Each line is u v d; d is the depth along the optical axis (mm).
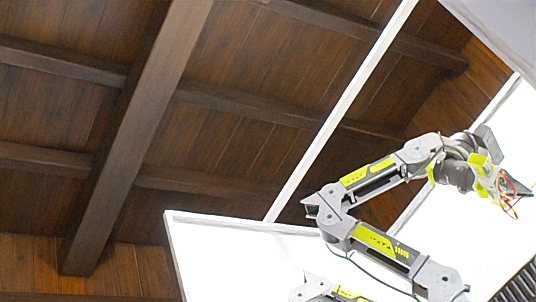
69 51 2766
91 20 2716
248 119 3393
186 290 1775
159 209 3663
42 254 3399
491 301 834
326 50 3235
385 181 1307
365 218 4032
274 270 2058
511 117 2091
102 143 3005
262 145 3562
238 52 3075
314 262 2195
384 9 3171
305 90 3379
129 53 2887
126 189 3056
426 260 1085
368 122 3709
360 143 3815
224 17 2914
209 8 2517
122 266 3599
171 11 2473
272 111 3248
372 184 1301
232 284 1912
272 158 3661
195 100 3040
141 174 3287
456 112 3497
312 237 2311
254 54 3112
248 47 3072
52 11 2634
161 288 3603
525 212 1981
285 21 3035
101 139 3177
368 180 1245
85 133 3117
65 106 2974
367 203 4040
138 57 2715
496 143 1213
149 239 3813
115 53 2862
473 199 2172
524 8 1329
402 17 1775
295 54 3190
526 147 2019
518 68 894
